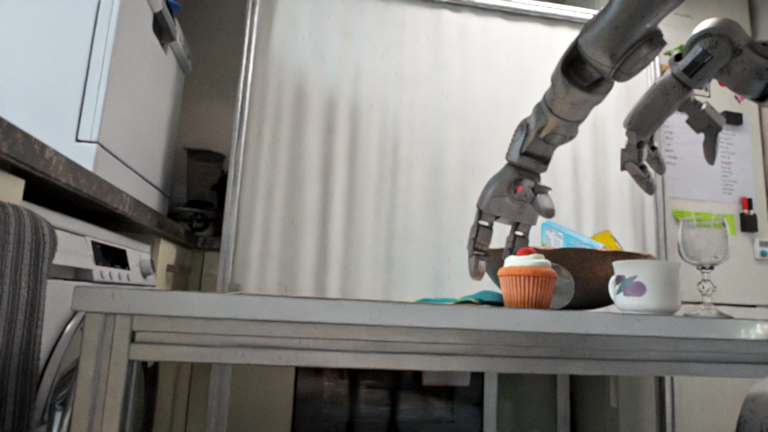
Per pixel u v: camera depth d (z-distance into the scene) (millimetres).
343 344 539
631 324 574
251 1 1440
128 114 1092
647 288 691
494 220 696
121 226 1064
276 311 514
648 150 672
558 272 802
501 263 1019
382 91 1502
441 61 1539
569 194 1540
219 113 2197
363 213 1428
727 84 540
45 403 631
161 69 1301
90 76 963
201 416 1446
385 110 1492
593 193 1551
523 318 554
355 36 1517
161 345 500
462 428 1566
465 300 1036
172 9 1351
